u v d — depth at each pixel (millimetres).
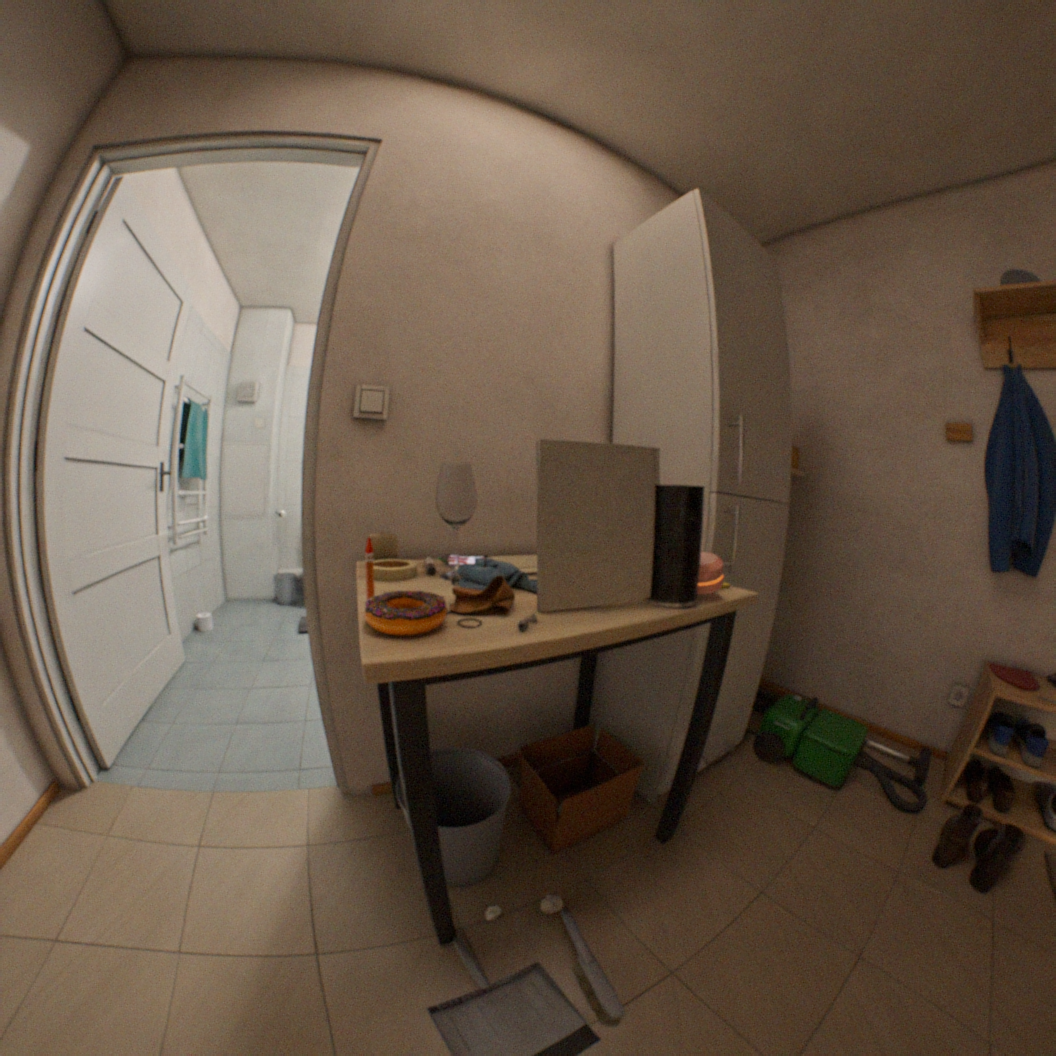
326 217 1340
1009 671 482
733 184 1017
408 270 756
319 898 489
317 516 755
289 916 410
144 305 745
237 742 940
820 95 365
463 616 474
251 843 570
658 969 374
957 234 457
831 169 679
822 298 1183
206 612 1960
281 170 894
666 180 1111
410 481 851
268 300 2086
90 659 598
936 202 466
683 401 842
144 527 1056
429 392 841
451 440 886
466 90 662
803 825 691
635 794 954
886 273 847
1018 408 451
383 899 537
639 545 550
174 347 1088
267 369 2301
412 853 694
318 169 968
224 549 2329
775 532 960
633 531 543
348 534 796
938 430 825
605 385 1091
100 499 721
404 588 592
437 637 395
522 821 849
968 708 648
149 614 1061
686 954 398
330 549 779
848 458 1222
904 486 994
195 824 540
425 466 864
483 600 516
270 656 1635
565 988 353
